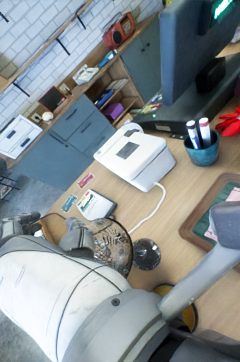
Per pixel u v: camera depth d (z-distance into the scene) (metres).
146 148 0.357
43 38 1.355
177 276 0.298
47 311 0.078
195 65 0.363
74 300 0.076
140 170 0.357
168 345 0.056
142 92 1.848
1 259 0.105
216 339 0.054
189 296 0.057
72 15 1.392
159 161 0.378
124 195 0.479
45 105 1.449
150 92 1.918
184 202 0.367
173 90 0.363
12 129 1.276
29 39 1.308
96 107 1.626
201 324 0.248
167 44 0.268
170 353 0.053
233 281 0.254
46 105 1.451
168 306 0.062
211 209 0.054
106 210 0.449
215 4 0.248
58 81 1.572
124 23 1.490
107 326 0.058
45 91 1.552
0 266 0.103
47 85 1.535
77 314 0.073
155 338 0.055
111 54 1.433
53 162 1.625
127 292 0.076
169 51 0.277
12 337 1.430
